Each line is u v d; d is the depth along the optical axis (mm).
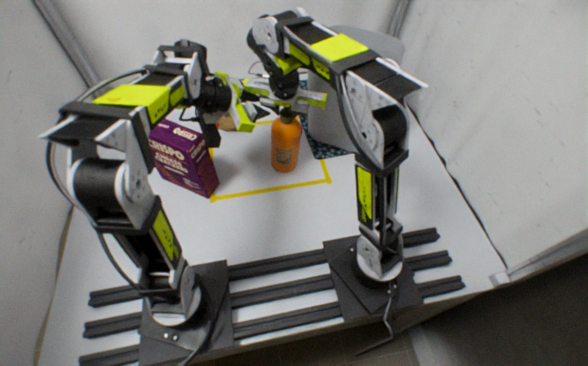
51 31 850
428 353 1420
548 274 778
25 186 669
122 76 434
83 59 933
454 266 756
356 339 1447
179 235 779
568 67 553
